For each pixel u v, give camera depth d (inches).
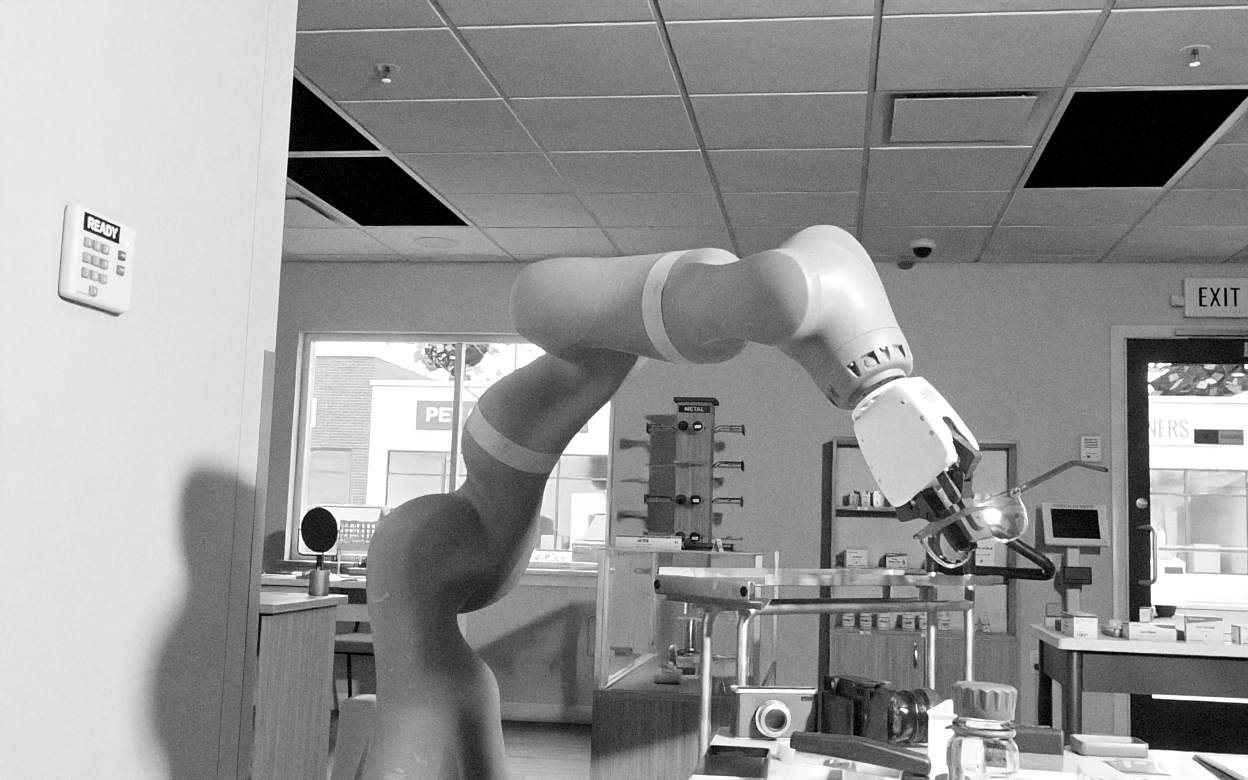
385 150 195.07
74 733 71.29
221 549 88.08
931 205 217.16
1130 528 250.12
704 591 102.49
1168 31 140.73
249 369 91.82
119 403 75.26
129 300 74.47
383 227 246.04
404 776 66.35
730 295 52.55
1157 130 174.61
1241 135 175.24
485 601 70.90
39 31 67.20
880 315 51.37
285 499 275.51
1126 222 224.29
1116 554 249.45
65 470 70.08
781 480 260.83
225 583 88.74
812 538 258.60
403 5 140.29
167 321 80.51
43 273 67.86
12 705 65.86
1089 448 251.69
